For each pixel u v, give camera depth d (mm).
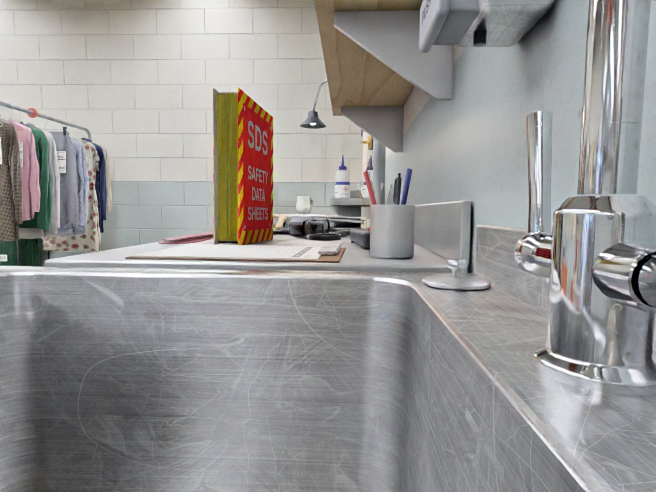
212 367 497
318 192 3622
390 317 475
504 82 476
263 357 494
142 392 502
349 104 1307
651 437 143
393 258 667
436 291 402
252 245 840
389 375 476
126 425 505
